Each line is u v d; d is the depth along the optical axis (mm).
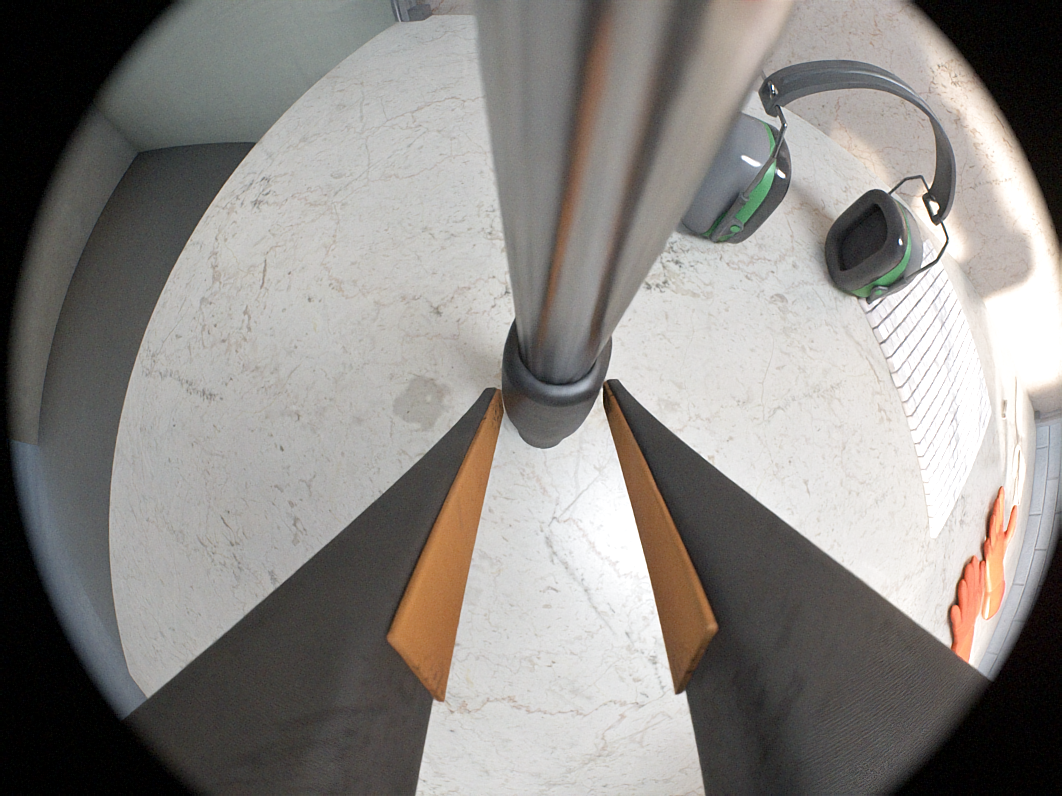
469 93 301
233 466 230
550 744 196
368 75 316
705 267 266
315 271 261
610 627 217
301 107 308
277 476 231
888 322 254
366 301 256
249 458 232
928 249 282
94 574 705
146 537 209
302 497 229
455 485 55
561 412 73
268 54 587
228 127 1050
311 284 259
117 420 915
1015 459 232
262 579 214
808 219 282
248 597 210
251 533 221
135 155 1341
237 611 206
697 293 261
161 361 245
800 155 301
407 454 237
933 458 229
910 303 261
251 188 282
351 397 243
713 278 264
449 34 334
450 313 255
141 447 227
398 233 267
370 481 233
